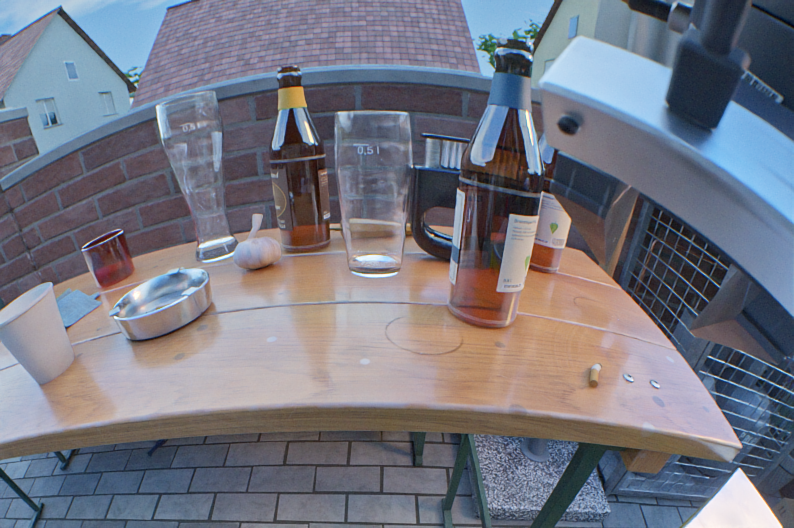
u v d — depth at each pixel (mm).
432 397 255
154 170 630
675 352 307
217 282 383
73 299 408
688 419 248
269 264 391
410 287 347
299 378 271
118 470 1268
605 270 583
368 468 1205
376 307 324
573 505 1030
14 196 560
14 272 788
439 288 346
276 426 274
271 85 464
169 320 310
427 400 254
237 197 739
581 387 263
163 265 450
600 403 254
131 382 289
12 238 681
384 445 1251
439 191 303
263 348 296
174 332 326
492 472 1098
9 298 869
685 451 255
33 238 707
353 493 1162
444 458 1215
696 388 274
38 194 587
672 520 1060
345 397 258
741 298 75
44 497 1234
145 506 1176
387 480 1178
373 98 501
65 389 300
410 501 1137
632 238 687
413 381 265
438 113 522
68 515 1179
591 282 386
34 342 267
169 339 320
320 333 303
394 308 322
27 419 284
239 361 288
